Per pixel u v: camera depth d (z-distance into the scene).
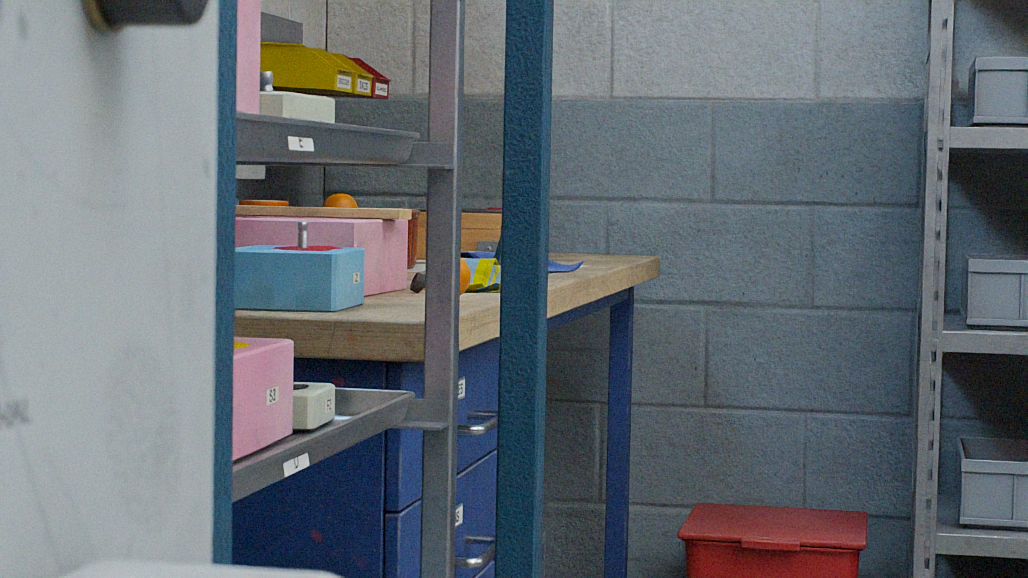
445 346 1.490
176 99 0.450
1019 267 3.090
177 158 0.452
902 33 3.492
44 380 0.384
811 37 3.526
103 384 0.413
